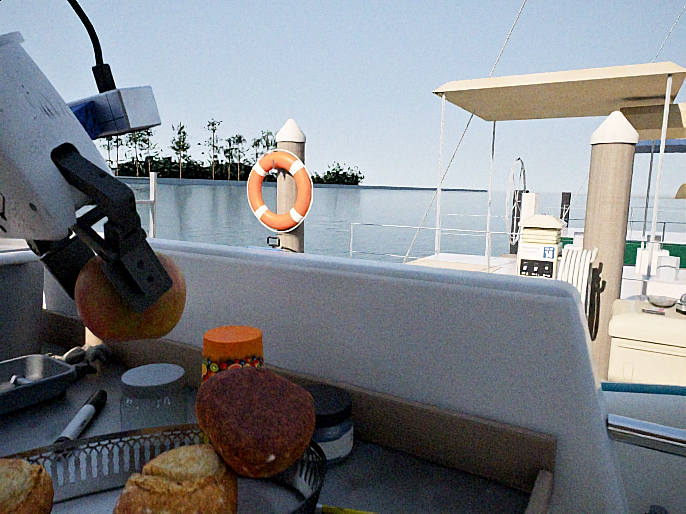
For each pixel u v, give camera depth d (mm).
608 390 925
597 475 468
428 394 547
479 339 511
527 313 484
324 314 605
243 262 664
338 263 601
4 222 295
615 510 466
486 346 508
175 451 396
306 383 598
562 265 2573
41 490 366
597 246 2813
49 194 259
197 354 690
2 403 600
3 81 243
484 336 508
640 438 466
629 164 2729
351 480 490
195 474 374
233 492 387
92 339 814
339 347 600
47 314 875
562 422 478
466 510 448
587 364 468
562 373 473
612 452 481
